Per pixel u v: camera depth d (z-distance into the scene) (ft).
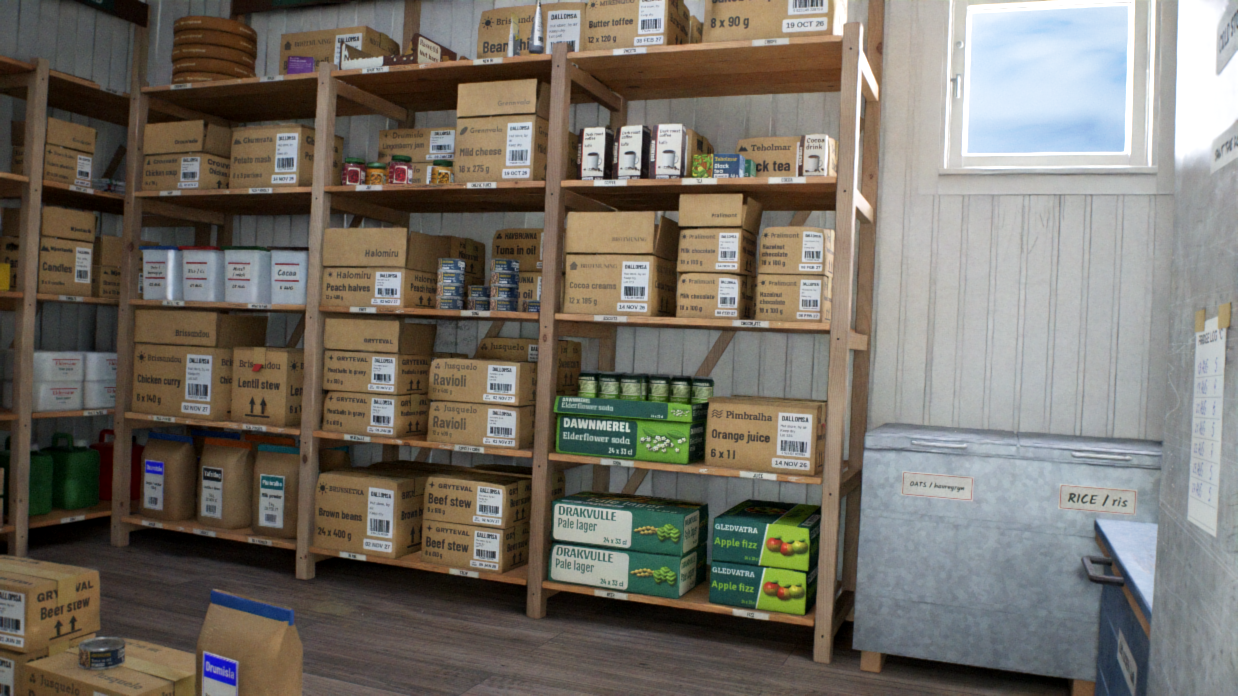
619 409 8.993
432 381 9.738
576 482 10.953
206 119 12.189
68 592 6.477
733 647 8.637
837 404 8.268
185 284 10.991
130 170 11.199
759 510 9.198
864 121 9.678
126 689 5.752
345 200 10.588
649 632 8.985
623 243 9.004
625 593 8.949
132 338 11.270
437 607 9.470
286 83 10.552
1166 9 8.837
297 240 12.376
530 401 9.600
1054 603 7.513
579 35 10.114
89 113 12.379
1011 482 7.641
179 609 8.880
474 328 11.439
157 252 11.139
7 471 10.798
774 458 8.573
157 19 13.311
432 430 9.732
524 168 9.456
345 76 10.174
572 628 8.997
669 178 9.021
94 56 12.686
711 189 8.966
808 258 8.460
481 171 9.629
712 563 8.718
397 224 11.616
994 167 9.346
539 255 10.309
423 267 10.096
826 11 8.401
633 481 10.672
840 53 8.634
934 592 7.840
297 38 11.434
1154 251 8.892
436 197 10.282
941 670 8.201
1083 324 9.126
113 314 13.223
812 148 8.629
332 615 8.997
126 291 11.195
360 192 10.149
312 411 10.218
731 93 10.192
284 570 10.592
